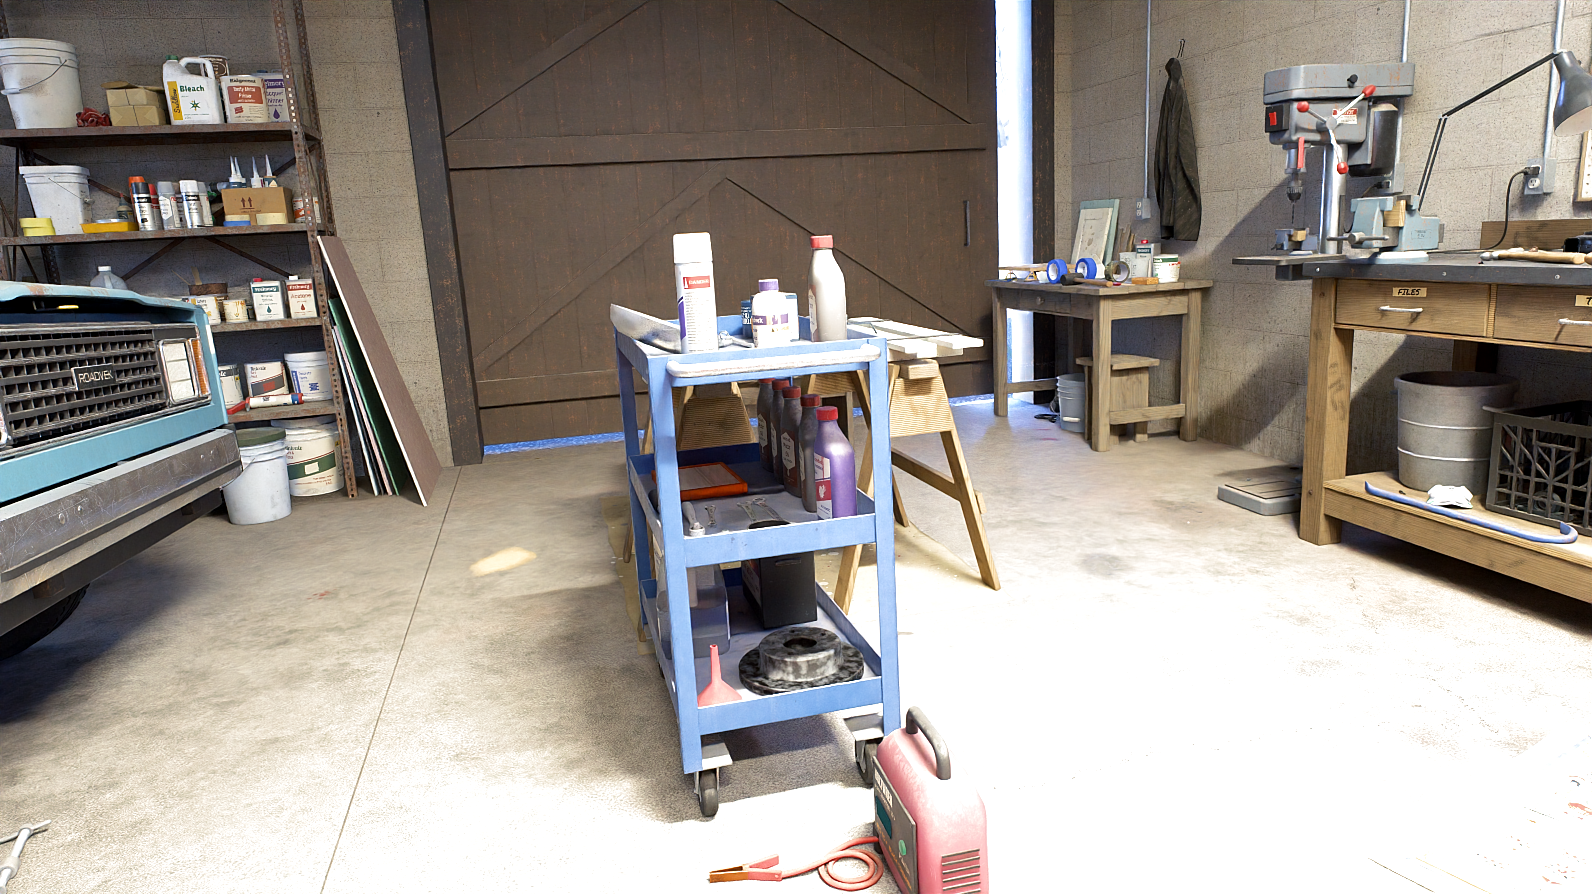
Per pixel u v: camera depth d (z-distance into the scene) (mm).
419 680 2549
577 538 3706
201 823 1951
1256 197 4231
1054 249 5699
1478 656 2347
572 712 2327
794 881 1675
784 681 1925
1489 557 2590
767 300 1711
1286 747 2001
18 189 4383
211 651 2820
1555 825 1697
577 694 2418
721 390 2561
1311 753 1974
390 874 1756
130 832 1934
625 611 2945
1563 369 3032
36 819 2000
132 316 2630
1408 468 2978
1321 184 3877
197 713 2433
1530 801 1767
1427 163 3003
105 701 2531
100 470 2507
